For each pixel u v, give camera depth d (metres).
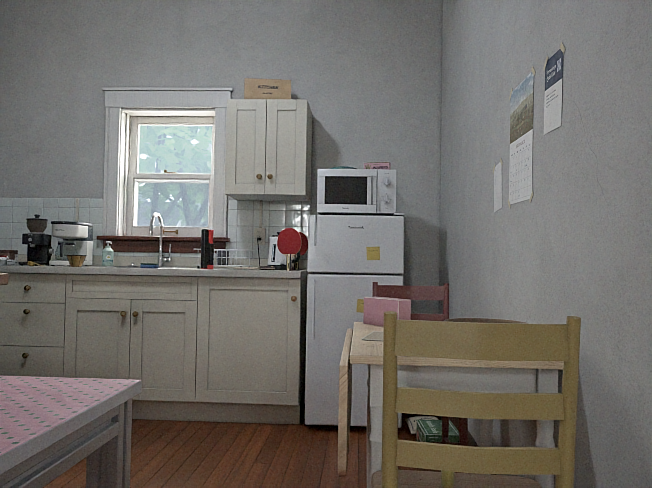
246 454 2.903
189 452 2.919
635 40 1.131
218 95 4.020
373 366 1.469
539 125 1.741
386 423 1.060
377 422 1.468
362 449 3.012
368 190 3.372
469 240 2.845
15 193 4.102
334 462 2.810
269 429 3.338
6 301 3.494
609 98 1.247
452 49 3.497
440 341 1.031
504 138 2.171
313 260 3.323
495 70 2.338
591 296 1.327
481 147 2.591
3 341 3.488
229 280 3.425
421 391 1.049
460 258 3.096
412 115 3.967
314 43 4.017
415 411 1.051
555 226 1.582
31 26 4.130
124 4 4.098
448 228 3.544
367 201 3.370
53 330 3.474
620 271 1.181
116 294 3.459
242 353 3.417
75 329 3.466
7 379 0.878
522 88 1.928
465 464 1.038
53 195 4.087
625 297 1.156
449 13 3.646
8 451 0.558
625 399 1.149
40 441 0.612
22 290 3.491
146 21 4.086
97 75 4.094
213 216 4.002
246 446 3.029
